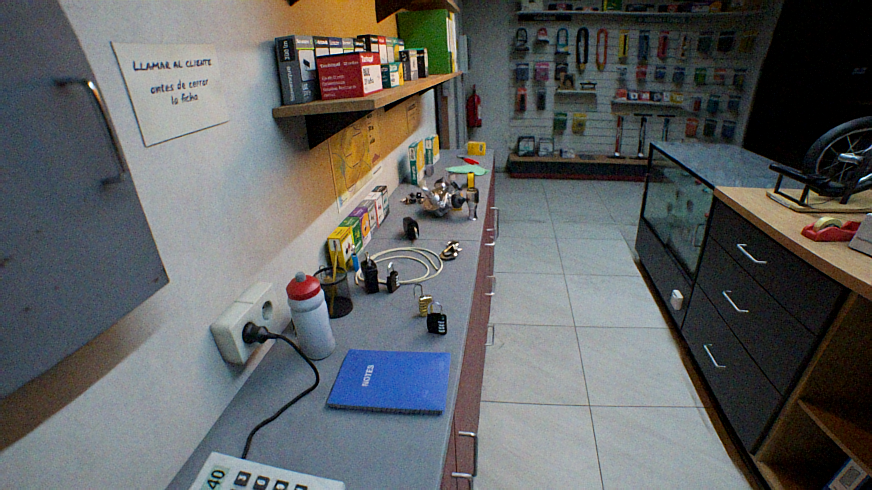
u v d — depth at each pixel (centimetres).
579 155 473.2
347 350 81.3
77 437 41.1
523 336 217.9
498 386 185.5
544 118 470.4
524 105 449.8
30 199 30.3
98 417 43.3
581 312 233.5
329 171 111.3
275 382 73.1
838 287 93.6
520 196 423.5
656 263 235.7
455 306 93.9
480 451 153.2
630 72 427.0
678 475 133.2
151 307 51.6
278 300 86.7
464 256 116.2
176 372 56.0
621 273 270.3
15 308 29.6
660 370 183.7
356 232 118.0
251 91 72.9
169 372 54.6
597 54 418.8
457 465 79.2
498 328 225.9
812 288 101.6
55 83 31.7
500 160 505.9
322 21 99.7
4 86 28.8
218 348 66.2
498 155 503.4
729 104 409.1
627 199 402.8
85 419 41.9
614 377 183.5
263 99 77.2
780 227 117.8
